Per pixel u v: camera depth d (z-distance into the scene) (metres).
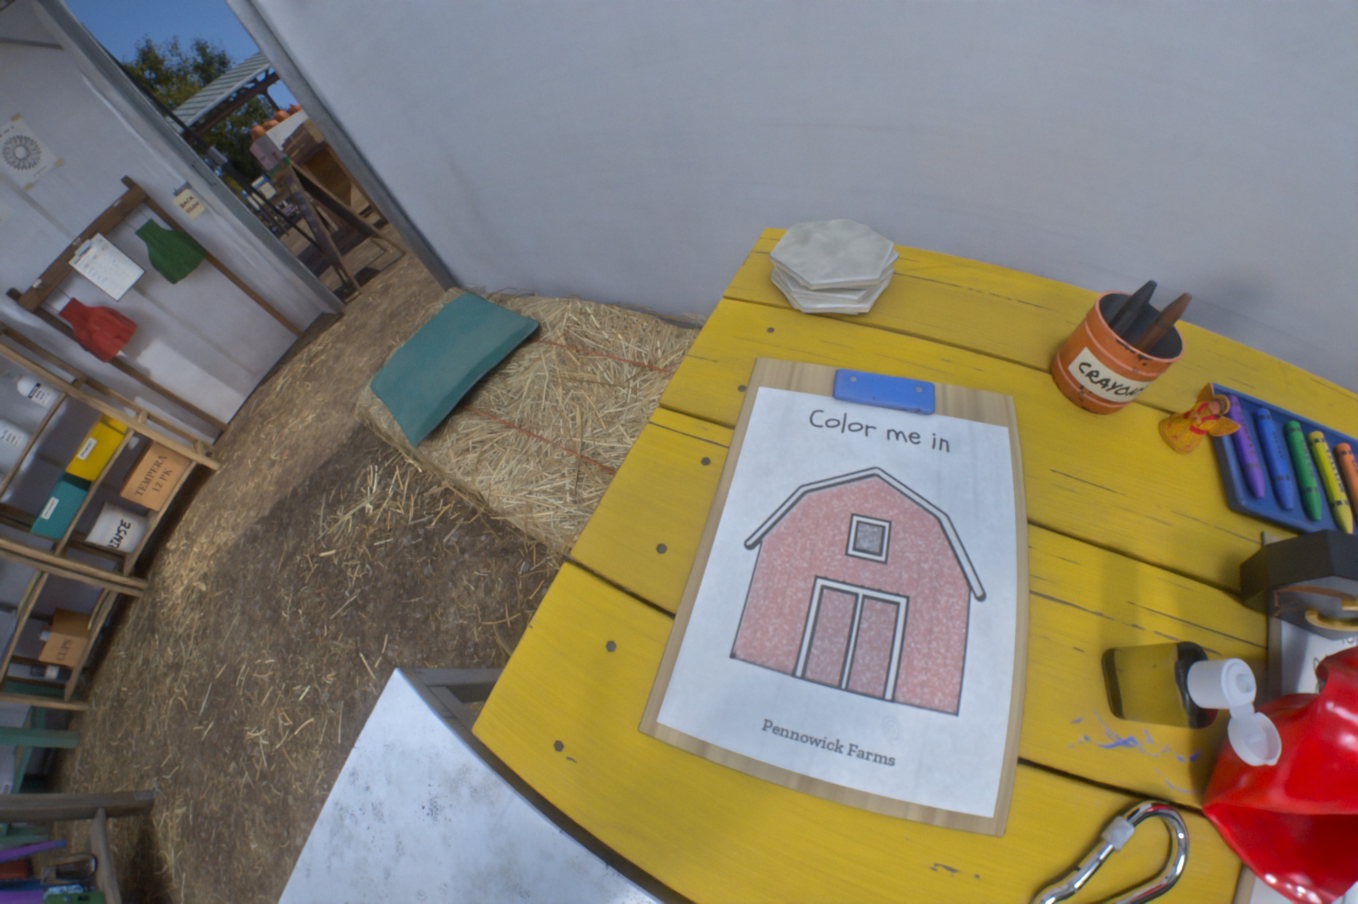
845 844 0.147
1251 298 0.221
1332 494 0.124
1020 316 0.289
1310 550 0.093
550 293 0.926
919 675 0.179
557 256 0.787
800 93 0.337
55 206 0.652
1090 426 0.225
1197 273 0.248
